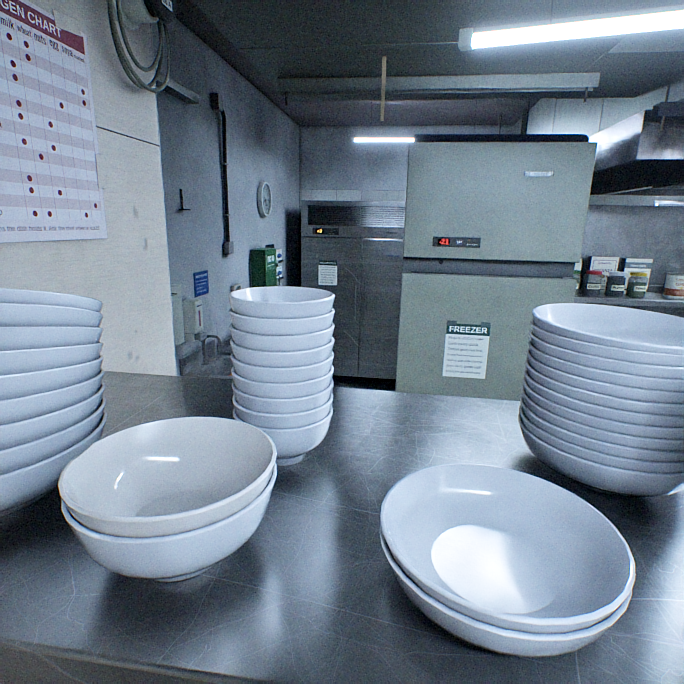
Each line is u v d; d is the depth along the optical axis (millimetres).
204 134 2938
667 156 1617
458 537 362
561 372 435
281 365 444
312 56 1422
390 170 5253
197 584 337
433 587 268
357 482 474
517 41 880
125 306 905
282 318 433
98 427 445
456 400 703
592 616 250
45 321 394
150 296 990
